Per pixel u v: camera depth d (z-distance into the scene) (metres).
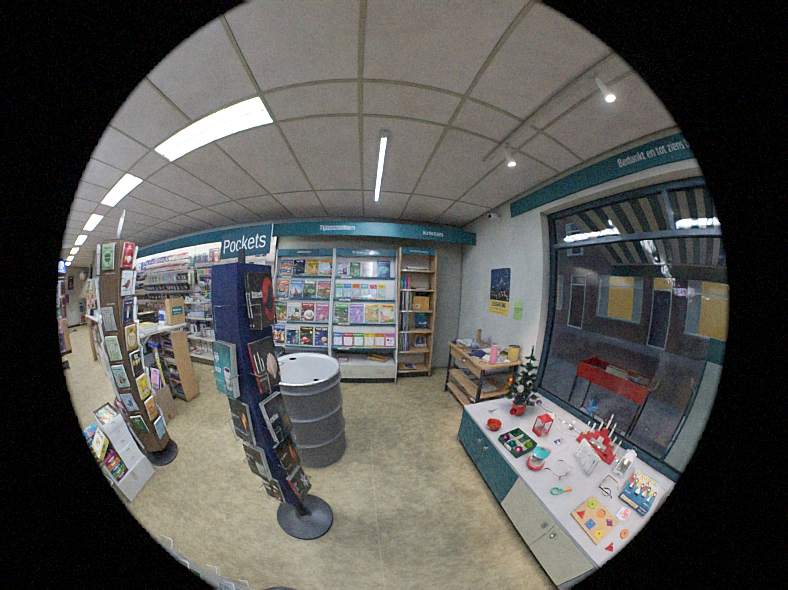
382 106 0.814
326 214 2.865
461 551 0.469
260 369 0.544
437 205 2.445
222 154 0.933
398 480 1.149
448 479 1.130
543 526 0.336
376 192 2.015
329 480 1.084
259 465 0.509
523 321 1.831
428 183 1.855
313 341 2.772
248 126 0.750
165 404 0.985
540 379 1.622
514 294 1.994
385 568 0.388
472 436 1.339
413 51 0.390
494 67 0.390
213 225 2.538
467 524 0.678
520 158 1.123
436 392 2.607
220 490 0.617
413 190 2.043
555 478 0.578
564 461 0.673
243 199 1.889
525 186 1.535
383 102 0.778
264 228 0.528
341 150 1.283
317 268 2.988
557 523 0.290
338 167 1.548
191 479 0.539
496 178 1.535
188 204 1.507
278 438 0.553
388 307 3.003
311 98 0.677
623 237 0.717
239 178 1.392
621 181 0.543
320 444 1.198
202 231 2.620
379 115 0.895
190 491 0.430
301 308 2.825
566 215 1.283
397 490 1.046
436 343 3.432
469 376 2.317
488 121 0.826
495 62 0.355
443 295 3.360
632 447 0.380
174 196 1.173
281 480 0.552
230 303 0.482
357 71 0.522
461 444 1.540
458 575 0.287
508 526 0.566
